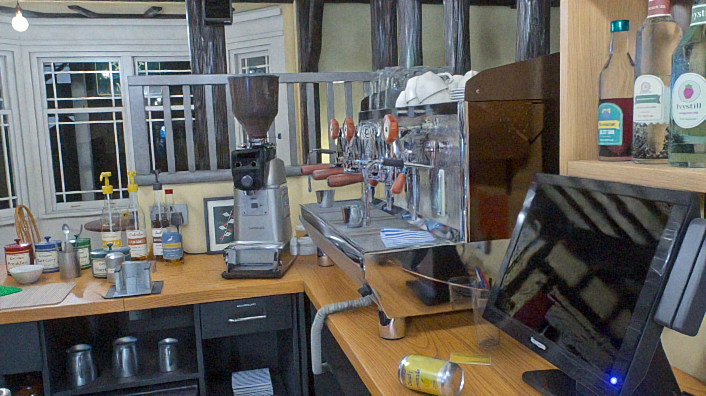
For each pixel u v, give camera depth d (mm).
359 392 1537
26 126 5507
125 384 1936
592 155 1122
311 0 4698
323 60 5563
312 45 4937
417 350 1337
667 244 801
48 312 1789
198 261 2324
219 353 2521
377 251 1331
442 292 1377
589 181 999
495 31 5972
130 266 1954
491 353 1303
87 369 1936
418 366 1110
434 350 1333
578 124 1107
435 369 1090
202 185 2445
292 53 5482
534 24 1657
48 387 1860
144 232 2320
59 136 5653
